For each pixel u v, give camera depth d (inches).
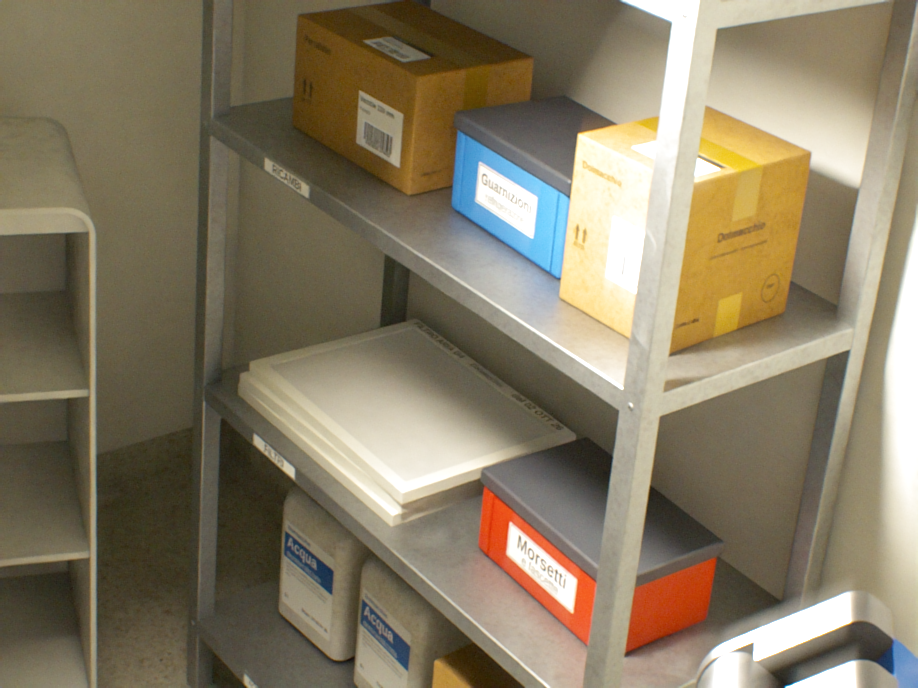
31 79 119.16
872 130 80.37
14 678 112.42
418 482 95.51
